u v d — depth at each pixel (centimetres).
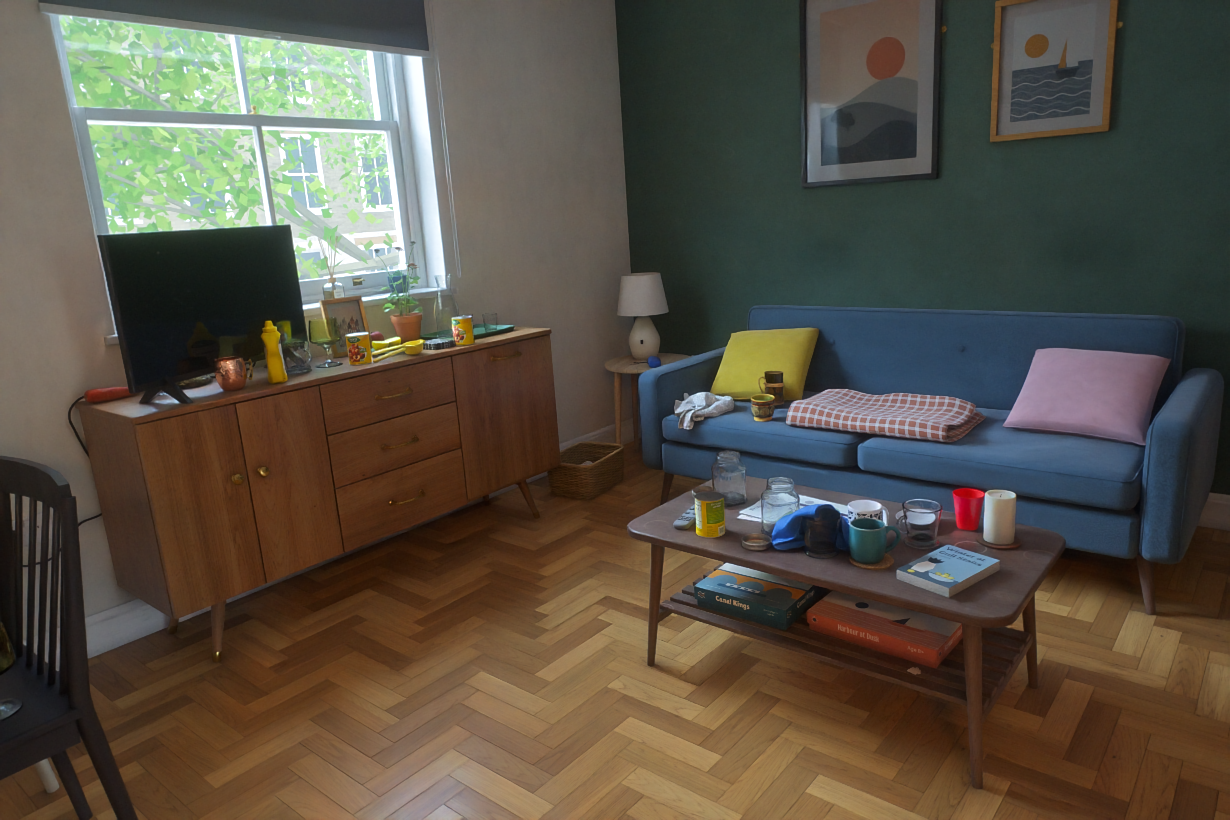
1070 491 244.9
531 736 206.2
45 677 159.3
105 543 260.5
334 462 269.9
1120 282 303.7
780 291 392.6
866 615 209.7
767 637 212.6
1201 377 273.7
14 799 195.1
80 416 249.4
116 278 221.5
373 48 312.2
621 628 256.5
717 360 372.0
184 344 242.8
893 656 200.2
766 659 234.0
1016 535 203.8
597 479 374.2
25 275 237.2
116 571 260.1
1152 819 166.9
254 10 277.6
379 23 314.0
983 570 181.9
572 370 419.4
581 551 316.4
